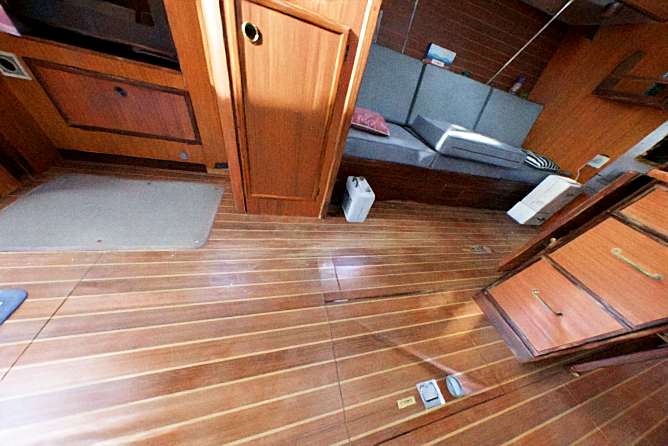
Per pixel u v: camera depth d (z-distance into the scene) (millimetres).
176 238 812
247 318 658
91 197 859
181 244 797
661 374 909
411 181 1379
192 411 477
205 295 679
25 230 689
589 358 666
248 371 558
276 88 650
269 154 804
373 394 589
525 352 762
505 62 1770
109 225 781
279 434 484
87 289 608
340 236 1071
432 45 1547
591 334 601
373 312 786
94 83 817
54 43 725
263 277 782
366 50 630
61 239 697
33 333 509
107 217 806
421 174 1352
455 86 1551
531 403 679
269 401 523
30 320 526
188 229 859
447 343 766
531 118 1842
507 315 813
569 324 646
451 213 1603
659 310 496
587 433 652
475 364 732
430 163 1278
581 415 690
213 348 577
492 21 1595
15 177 803
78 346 511
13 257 623
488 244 1387
